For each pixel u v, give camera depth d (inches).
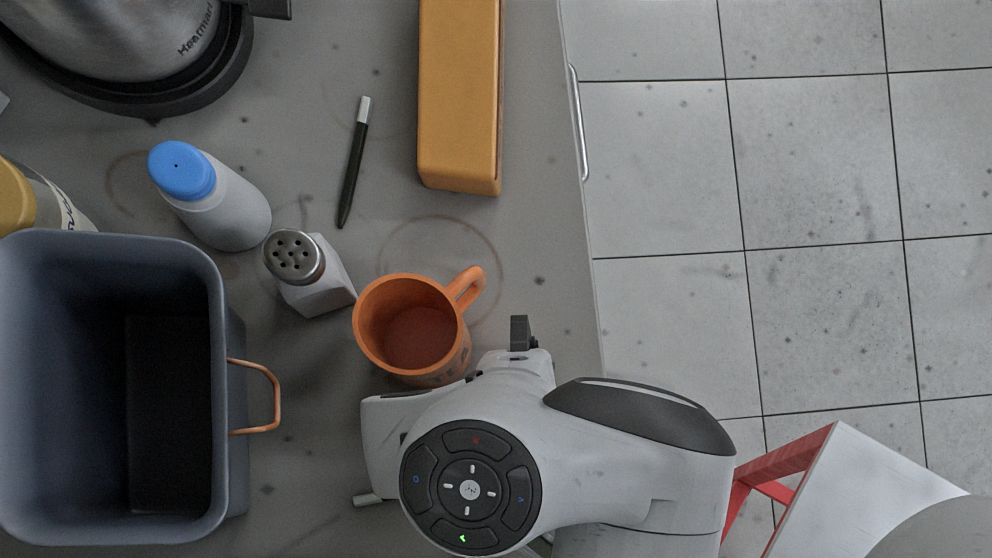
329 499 35.61
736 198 74.59
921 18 77.44
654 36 73.83
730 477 23.47
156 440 34.62
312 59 35.97
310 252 32.17
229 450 30.54
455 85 34.92
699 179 74.13
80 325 32.03
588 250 37.43
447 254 36.53
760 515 74.26
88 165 34.70
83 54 32.18
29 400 29.77
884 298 76.41
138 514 34.37
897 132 76.91
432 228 36.47
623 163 73.17
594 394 22.30
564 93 37.43
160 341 34.74
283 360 35.49
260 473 35.26
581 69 72.85
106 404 33.34
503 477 20.32
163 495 34.60
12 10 30.24
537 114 37.23
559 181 37.30
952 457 77.05
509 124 37.05
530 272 37.02
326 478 35.62
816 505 41.80
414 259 36.33
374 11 36.37
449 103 34.87
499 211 36.89
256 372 35.33
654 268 73.35
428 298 34.89
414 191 36.40
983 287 77.84
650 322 73.20
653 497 22.01
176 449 34.71
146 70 33.22
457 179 35.21
